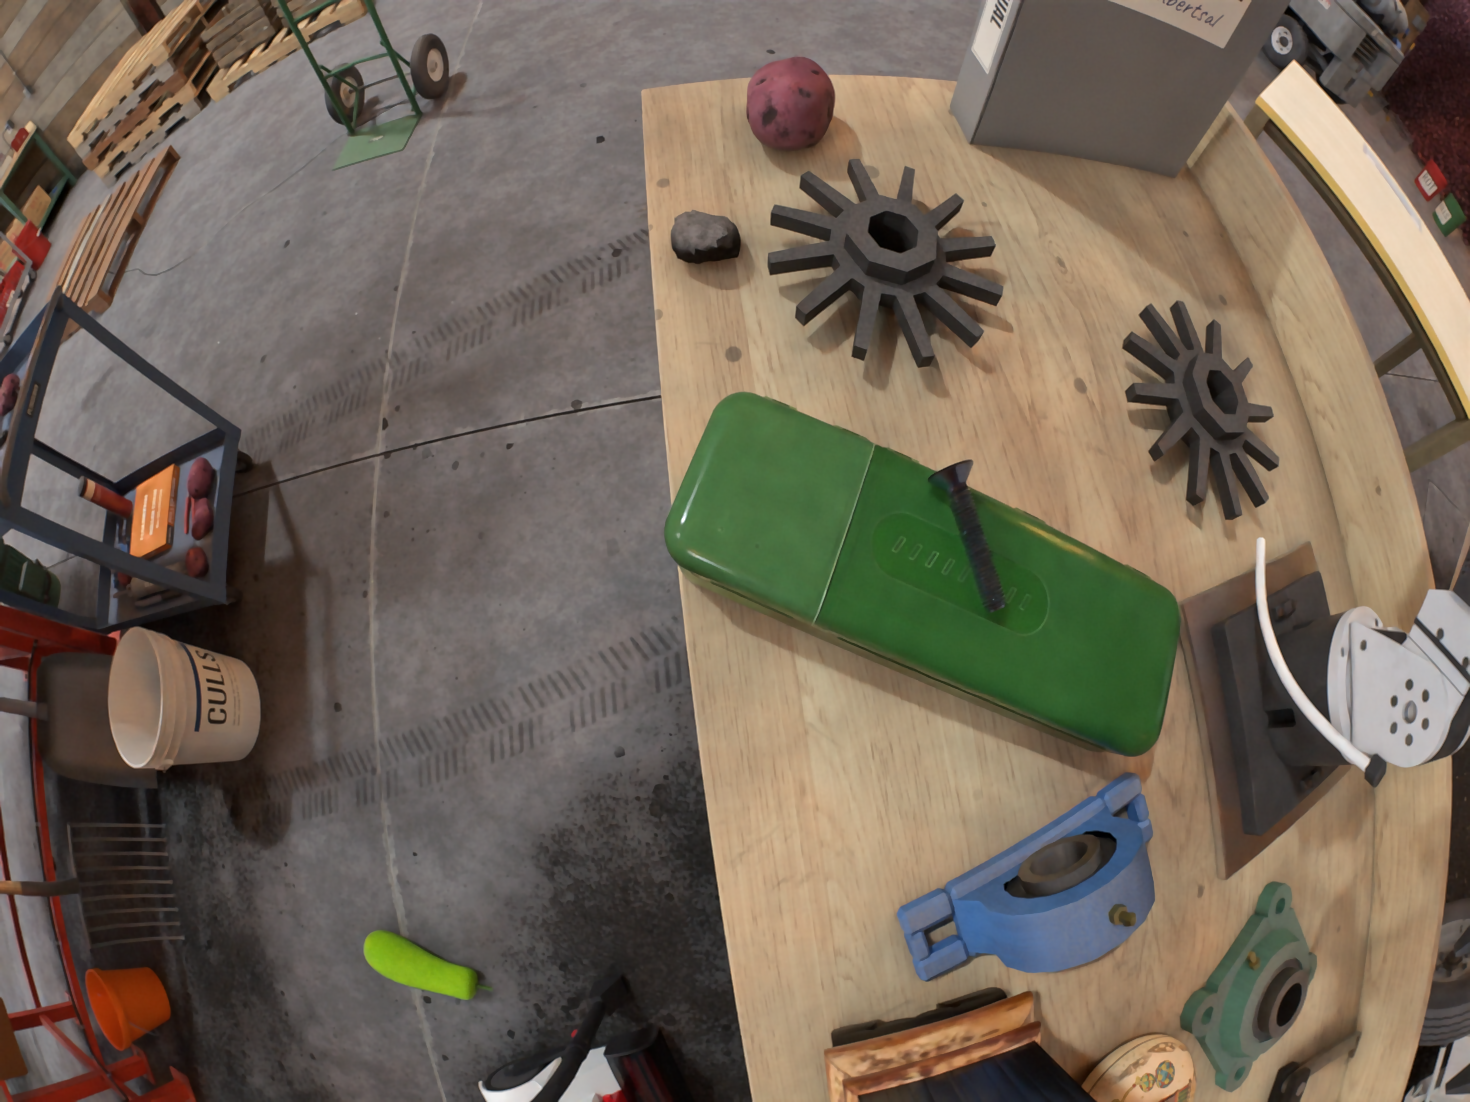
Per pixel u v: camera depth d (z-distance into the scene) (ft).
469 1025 3.238
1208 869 0.918
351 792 3.625
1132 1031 0.835
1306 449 1.169
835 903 0.925
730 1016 3.352
